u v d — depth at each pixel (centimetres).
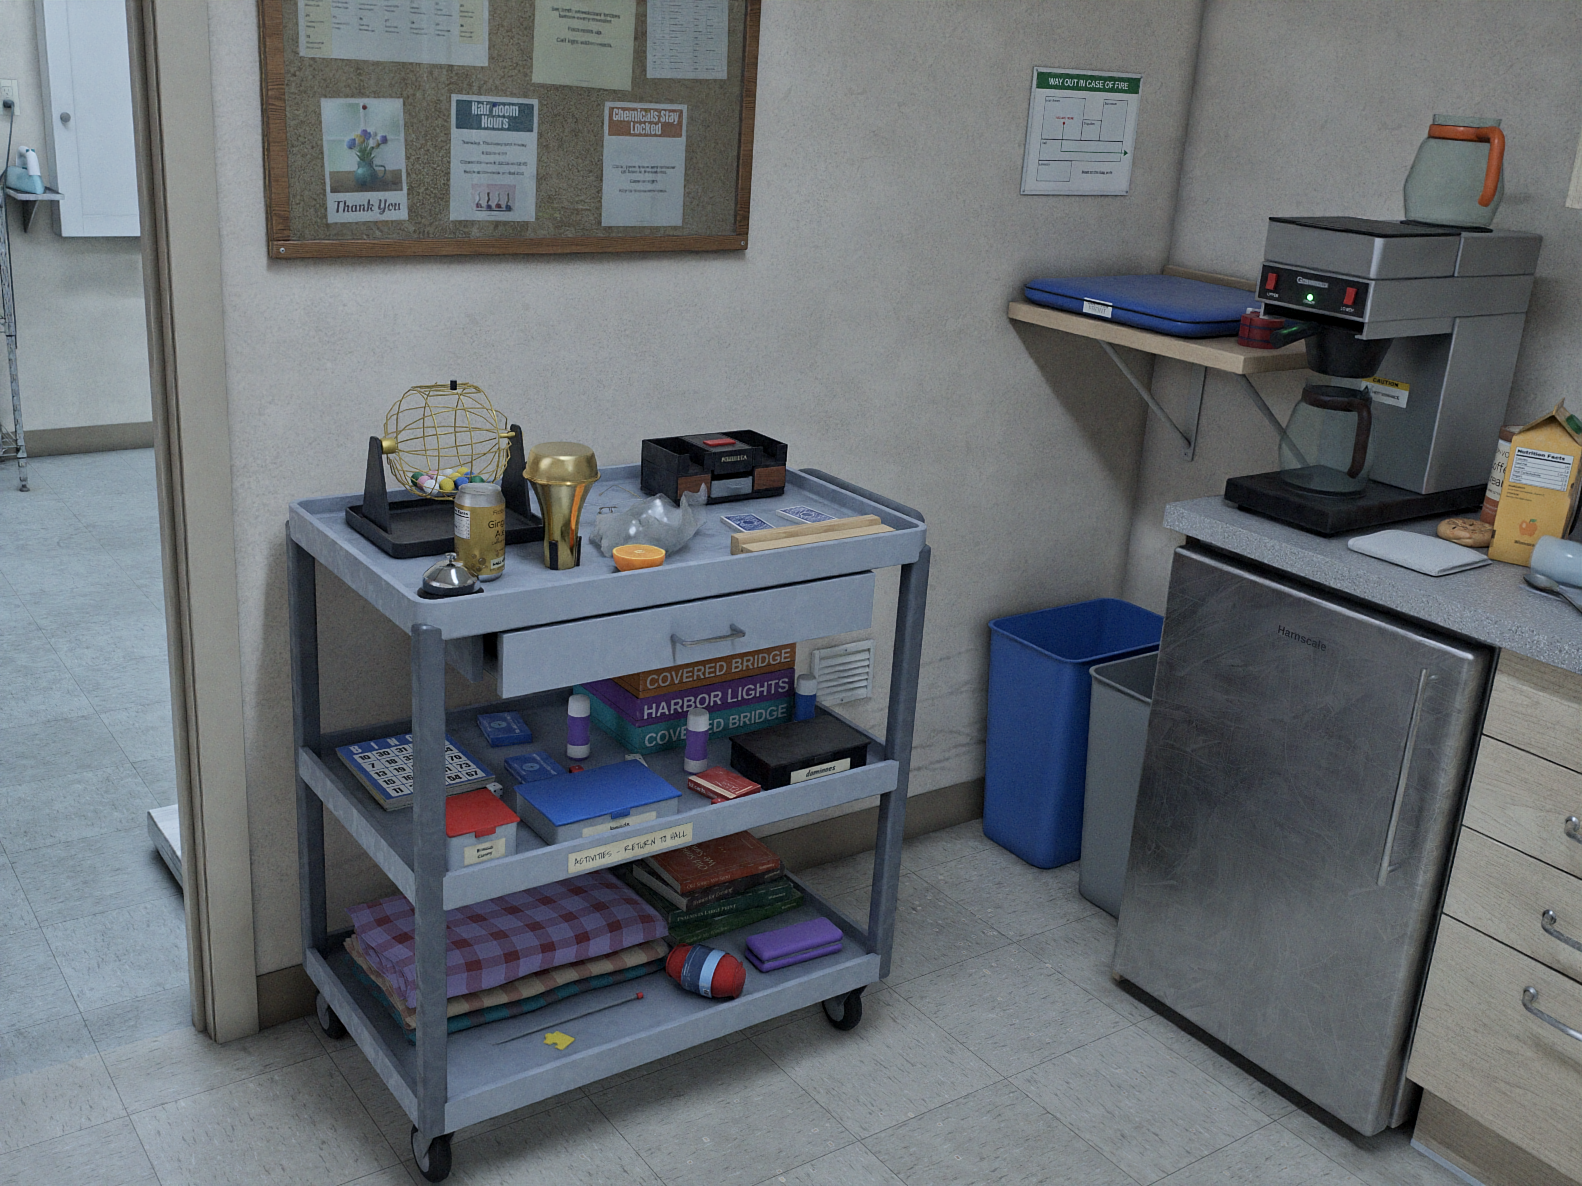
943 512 314.6
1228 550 258.7
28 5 529.5
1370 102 287.9
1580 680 210.4
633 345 261.9
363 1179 227.1
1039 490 328.8
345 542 212.9
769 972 257.7
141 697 380.1
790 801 237.5
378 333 235.8
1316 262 238.6
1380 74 285.6
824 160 273.0
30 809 324.1
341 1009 239.9
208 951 249.8
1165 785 268.3
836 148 273.7
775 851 315.0
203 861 244.7
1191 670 260.1
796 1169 235.2
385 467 242.8
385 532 219.9
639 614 210.8
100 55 535.0
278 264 224.2
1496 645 222.3
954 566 320.9
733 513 248.2
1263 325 270.7
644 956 251.0
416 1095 217.9
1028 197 302.8
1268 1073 265.6
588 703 245.5
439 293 239.5
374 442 218.7
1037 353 316.6
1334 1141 249.7
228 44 211.7
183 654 236.7
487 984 235.7
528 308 248.8
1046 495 330.5
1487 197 242.2
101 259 566.1
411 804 229.5
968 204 294.7
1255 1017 259.0
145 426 591.9
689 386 270.7
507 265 244.6
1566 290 263.2
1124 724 299.1
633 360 262.7
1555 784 215.3
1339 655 236.2
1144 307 281.7
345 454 238.4
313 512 231.7
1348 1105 246.1
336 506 233.5
